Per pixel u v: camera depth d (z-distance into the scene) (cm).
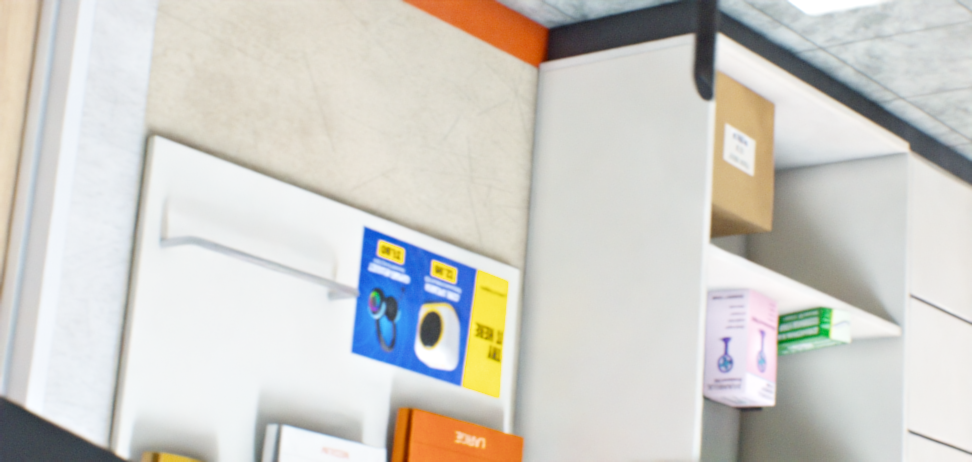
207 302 307.7
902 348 405.2
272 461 308.9
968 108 416.1
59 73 296.1
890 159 417.8
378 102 347.1
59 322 287.8
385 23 350.7
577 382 360.0
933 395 412.6
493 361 360.9
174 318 302.1
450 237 358.5
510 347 365.3
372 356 335.7
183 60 312.0
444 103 361.2
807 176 429.7
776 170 435.1
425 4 359.6
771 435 419.6
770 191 386.5
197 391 304.2
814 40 384.3
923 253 415.8
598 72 374.8
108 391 293.5
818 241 424.0
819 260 422.7
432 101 358.6
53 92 295.8
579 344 361.8
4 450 9.2
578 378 360.1
